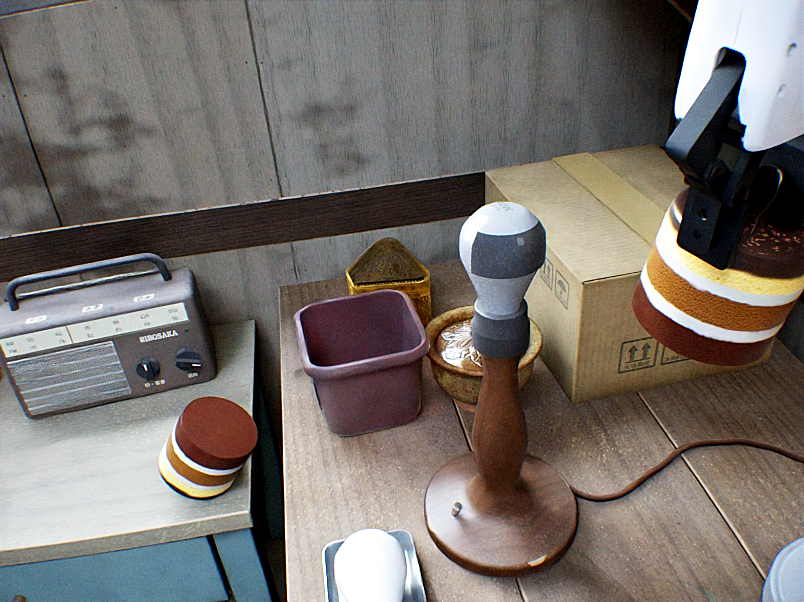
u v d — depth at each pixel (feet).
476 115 3.069
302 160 3.056
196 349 2.925
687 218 1.148
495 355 1.662
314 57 2.827
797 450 2.196
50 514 2.479
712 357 1.304
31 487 2.598
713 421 2.341
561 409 2.448
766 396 2.419
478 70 2.962
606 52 3.006
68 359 2.786
